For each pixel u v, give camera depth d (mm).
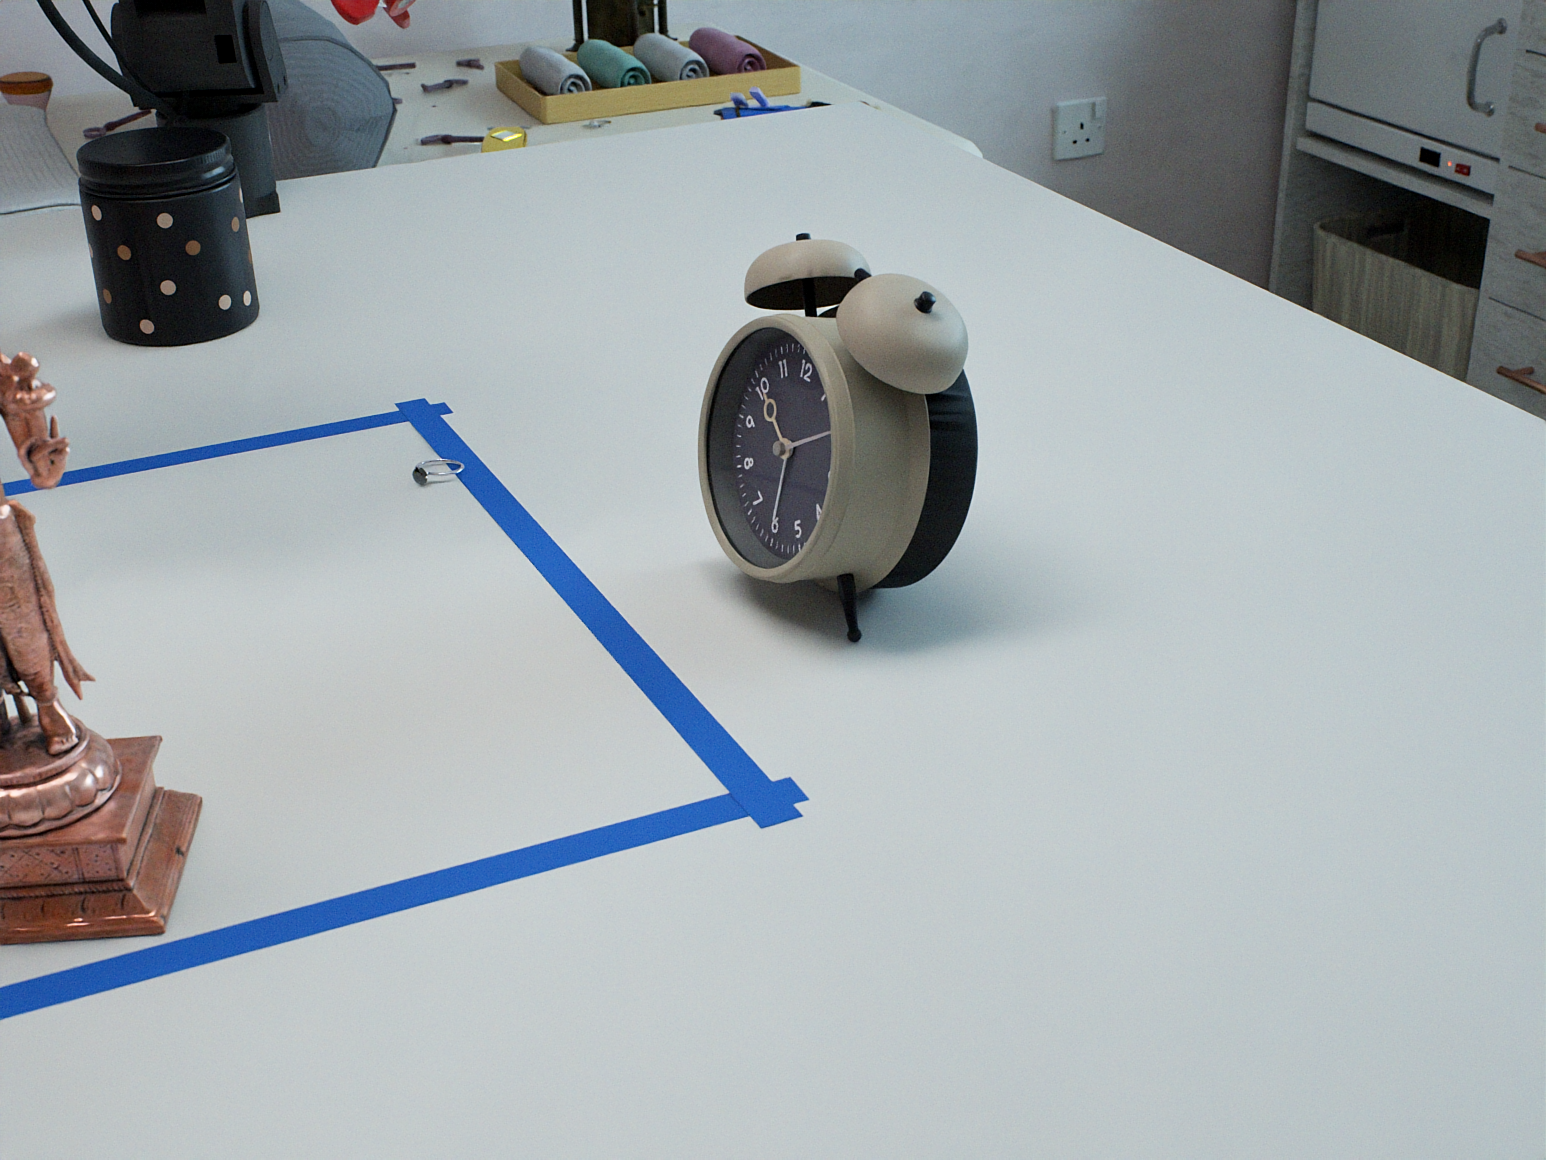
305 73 1835
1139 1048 489
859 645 673
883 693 644
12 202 1811
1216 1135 462
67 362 932
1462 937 525
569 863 564
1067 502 770
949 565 725
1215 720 625
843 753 612
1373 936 526
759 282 678
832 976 516
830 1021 501
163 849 563
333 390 893
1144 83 2951
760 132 1277
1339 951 521
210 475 812
